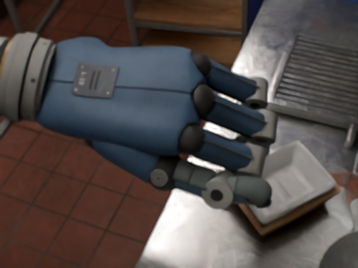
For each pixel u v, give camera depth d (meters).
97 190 1.750
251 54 0.846
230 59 2.033
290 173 0.656
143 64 0.453
